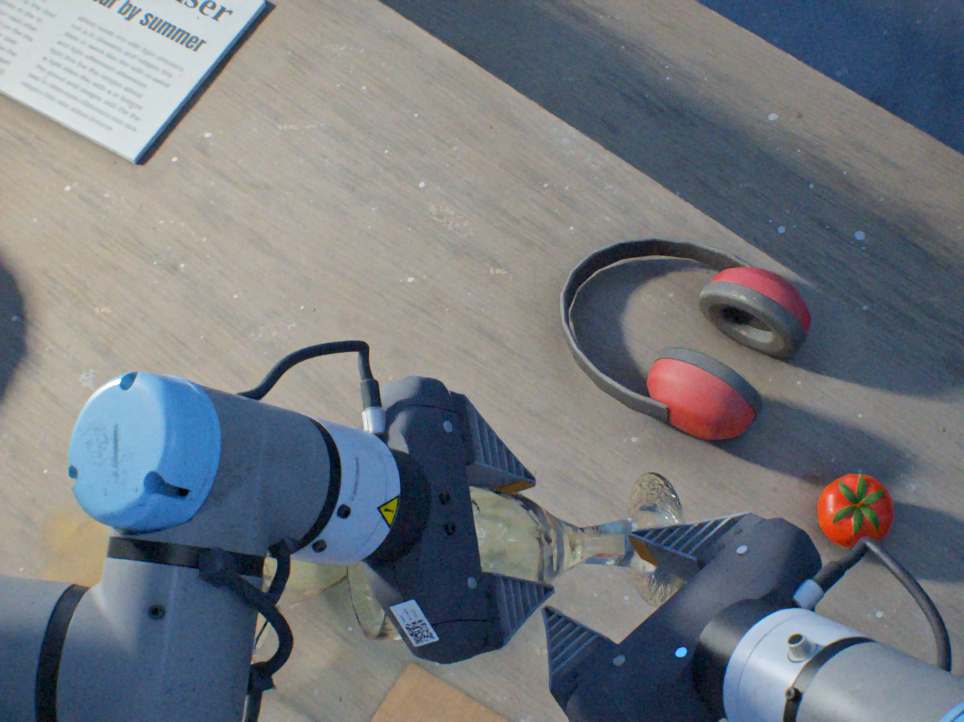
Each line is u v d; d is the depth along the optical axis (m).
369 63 1.398
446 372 1.269
